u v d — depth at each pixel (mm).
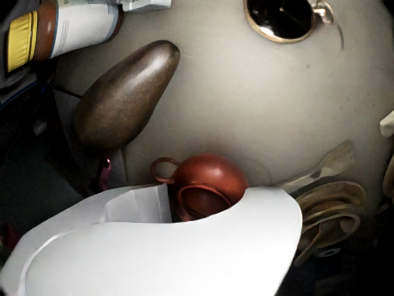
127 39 101
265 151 132
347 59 55
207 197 184
